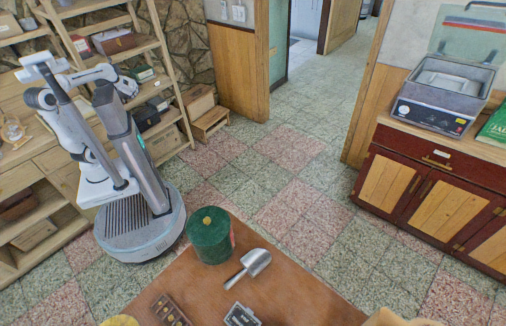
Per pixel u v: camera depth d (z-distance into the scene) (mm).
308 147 2574
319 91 3343
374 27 4927
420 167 1419
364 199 1866
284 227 1941
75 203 1809
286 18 2983
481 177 1236
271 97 3312
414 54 1521
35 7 1520
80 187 1434
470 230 1432
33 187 1899
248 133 2800
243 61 2517
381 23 1535
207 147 2674
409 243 1789
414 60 1539
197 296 804
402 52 1558
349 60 3952
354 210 2010
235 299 791
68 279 1759
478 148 1192
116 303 1627
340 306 758
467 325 1427
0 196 1443
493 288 1552
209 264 869
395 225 1888
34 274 1800
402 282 1609
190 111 2561
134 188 1439
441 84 1306
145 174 1493
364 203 1878
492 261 1458
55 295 1687
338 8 3790
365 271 1671
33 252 1825
